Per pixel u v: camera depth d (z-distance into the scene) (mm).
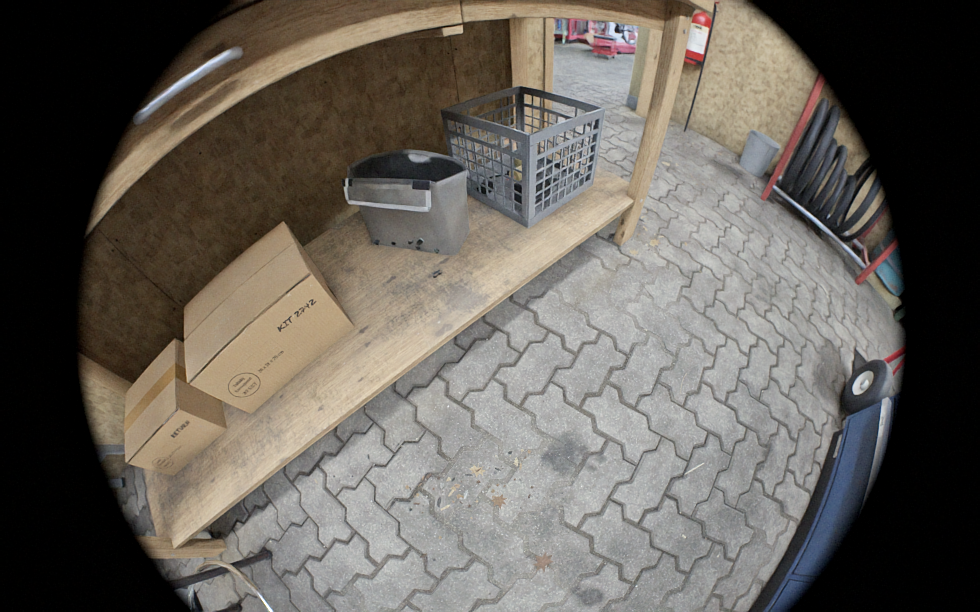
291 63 169
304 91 555
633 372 783
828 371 675
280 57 157
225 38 108
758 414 661
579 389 774
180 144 397
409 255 775
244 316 450
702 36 1010
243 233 700
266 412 563
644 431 695
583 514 606
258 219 713
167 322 622
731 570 448
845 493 340
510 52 771
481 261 743
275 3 113
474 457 702
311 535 590
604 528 580
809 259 968
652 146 675
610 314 887
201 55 103
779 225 1099
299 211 803
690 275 947
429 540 595
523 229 795
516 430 731
